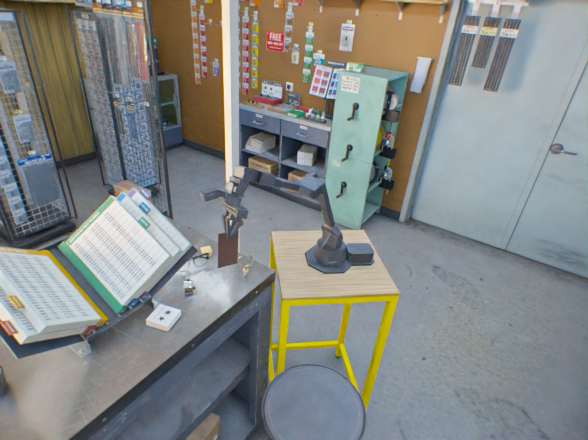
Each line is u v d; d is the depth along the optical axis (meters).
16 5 3.578
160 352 1.073
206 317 1.201
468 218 3.576
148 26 2.465
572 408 2.131
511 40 2.858
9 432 0.857
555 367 2.375
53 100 4.126
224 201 1.128
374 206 3.878
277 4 3.676
